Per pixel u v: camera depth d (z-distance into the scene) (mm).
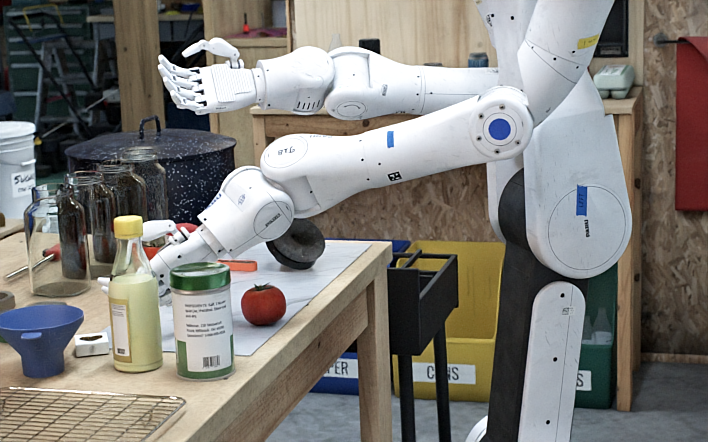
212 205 1907
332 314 2107
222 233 1873
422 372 4153
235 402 1699
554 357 2070
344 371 4223
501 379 2137
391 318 2581
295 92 2150
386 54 4437
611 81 3939
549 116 1951
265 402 1869
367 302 2384
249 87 2145
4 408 1622
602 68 4129
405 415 2637
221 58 6745
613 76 3938
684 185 4227
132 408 1603
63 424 1561
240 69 2161
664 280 4368
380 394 2428
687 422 3897
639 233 4247
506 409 2116
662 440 3772
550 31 1773
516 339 2087
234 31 6991
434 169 1864
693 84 4152
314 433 3929
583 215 1996
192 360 1736
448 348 4114
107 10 9574
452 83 2210
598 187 1994
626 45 4219
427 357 4138
